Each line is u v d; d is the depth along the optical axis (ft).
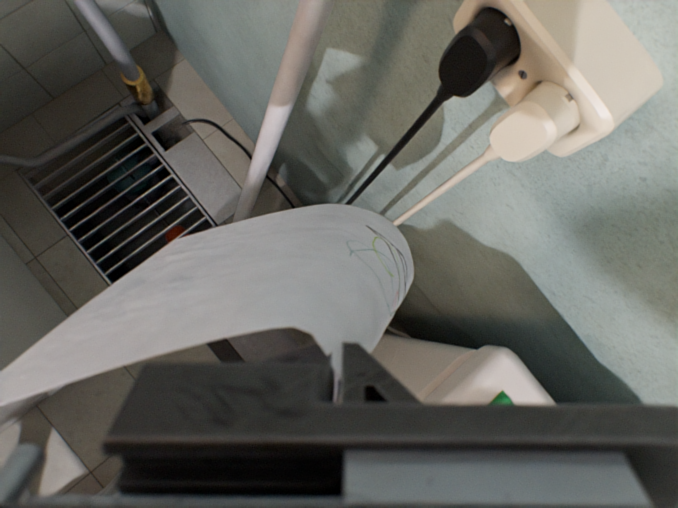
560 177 1.297
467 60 0.947
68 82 3.935
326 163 2.893
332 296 0.473
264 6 2.129
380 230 0.927
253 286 0.473
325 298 0.453
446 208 1.979
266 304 0.412
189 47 3.798
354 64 1.812
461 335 2.961
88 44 3.726
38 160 3.790
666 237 1.136
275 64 2.492
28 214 3.861
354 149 2.377
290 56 1.295
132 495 0.236
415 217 2.314
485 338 2.639
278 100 1.492
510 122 0.965
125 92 4.080
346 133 2.325
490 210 1.706
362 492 0.216
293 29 1.216
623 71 0.874
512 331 2.266
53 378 0.395
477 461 0.228
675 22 0.813
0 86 3.479
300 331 4.080
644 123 0.986
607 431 0.232
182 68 4.175
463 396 1.379
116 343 0.426
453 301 2.667
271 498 0.233
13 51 3.295
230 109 4.068
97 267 3.898
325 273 0.520
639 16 0.855
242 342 3.986
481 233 1.875
